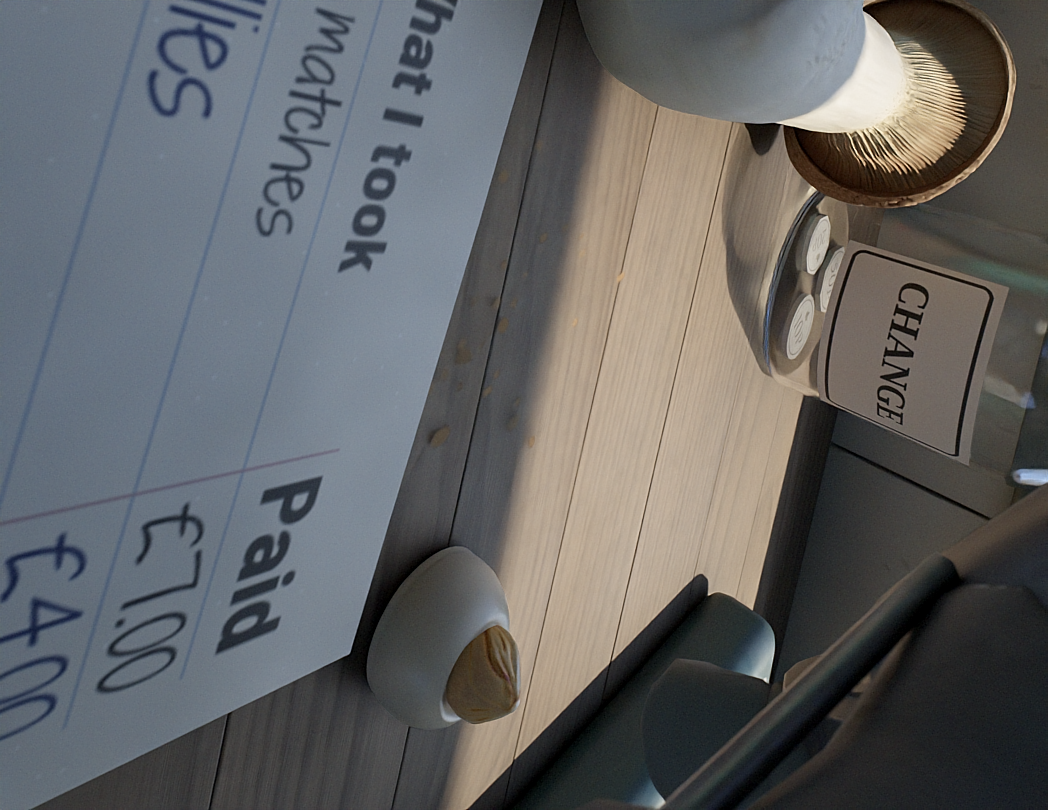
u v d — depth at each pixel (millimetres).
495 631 132
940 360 211
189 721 95
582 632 195
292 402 96
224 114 80
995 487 312
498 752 174
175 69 75
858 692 81
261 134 84
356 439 106
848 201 211
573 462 175
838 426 353
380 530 115
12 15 64
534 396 157
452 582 133
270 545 99
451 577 134
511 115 134
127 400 79
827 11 108
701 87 114
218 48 78
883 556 336
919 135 182
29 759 80
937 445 221
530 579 170
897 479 335
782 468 302
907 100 177
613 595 205
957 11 201
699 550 248
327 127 91
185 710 95
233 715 113
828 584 349
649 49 111
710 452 239
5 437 71
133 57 72
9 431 71
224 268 84
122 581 84
